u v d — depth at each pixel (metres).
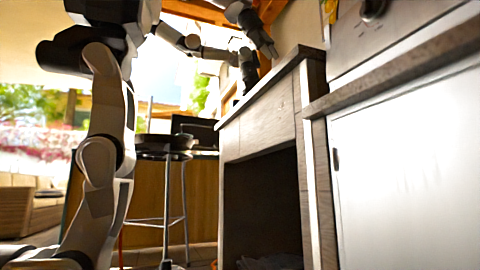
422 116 0.335
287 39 2.066
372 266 0.391
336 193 0.482
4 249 0.663
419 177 0.332
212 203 1.936
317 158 0.541
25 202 2.419
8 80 4.072
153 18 0.964
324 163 0.518
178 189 1.860
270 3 1.960
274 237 1.284
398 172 0.361
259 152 0.886
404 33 0.385
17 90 9.353
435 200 0.312
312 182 0.549
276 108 0.748
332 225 0.481
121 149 0.725
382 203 0.383
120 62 0.805
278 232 1.299
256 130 0.885
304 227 0.568
